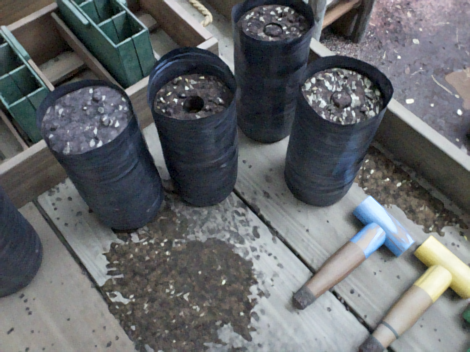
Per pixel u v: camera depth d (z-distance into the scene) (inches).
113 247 20.45
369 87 17.16
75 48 23.85
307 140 17.11
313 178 18.88
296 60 18.03
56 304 19.23
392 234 19.52
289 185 21.14
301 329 18.71
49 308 19.15
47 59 25.74
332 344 18.42
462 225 20.86
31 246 18.06
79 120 15.53
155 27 26.67
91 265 20.07
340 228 20.85
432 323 18.78
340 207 21.36
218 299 19.23
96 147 15.17
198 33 22.94
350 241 19.66
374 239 19.47
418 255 19.50
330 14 53.69
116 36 21.00
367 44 59.24
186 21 23.31
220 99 16.94
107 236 20.73
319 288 18.70
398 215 21.15
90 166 15.09
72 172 15.68
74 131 15.36
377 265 19.99
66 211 21.34
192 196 20.38
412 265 19.98
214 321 18.74
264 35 18.24
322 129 15.87
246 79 19.26
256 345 18.41
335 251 20.31
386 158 22.48
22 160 19.32
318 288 18.69
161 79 17.19
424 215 21.05
